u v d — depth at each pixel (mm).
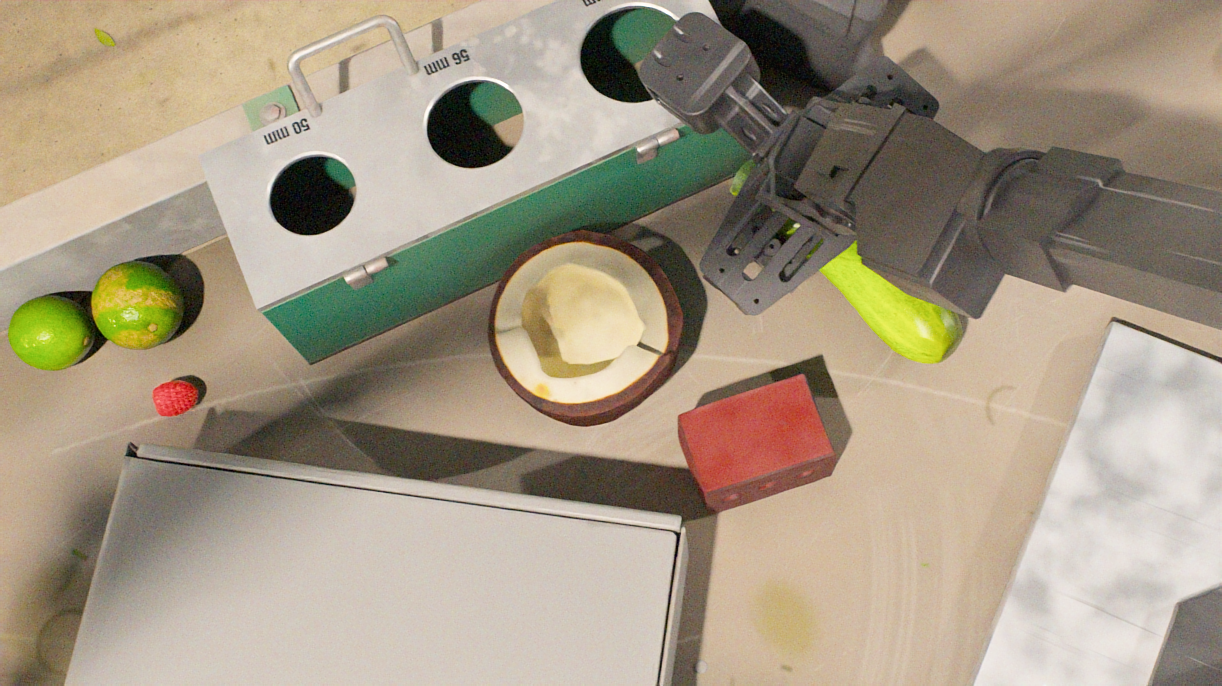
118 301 815
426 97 782
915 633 767
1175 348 790
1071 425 782
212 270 872
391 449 825
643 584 704
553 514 722
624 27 844
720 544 792
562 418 770
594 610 702
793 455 752
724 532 794
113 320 816
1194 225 462
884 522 788
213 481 739
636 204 837
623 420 820
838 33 801
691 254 850
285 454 830
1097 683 735
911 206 555
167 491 739
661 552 708
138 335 820
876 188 576
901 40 885
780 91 880
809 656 768
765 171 678
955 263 537
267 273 755
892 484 795
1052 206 504
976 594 771
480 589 710
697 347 830
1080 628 745
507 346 780
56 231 811
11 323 830
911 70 878
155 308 819
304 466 738
